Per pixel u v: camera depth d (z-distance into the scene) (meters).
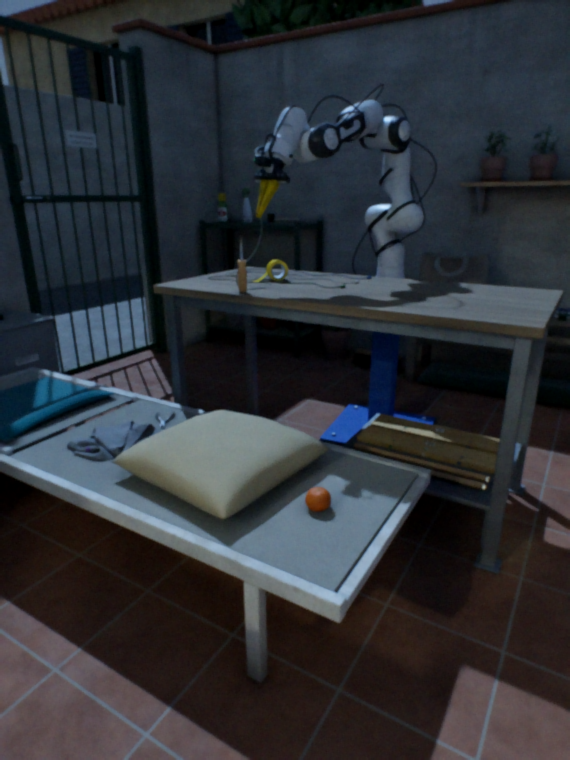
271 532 1.180
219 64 3.568
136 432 1.639
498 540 1.480
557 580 1.474
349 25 3.025
